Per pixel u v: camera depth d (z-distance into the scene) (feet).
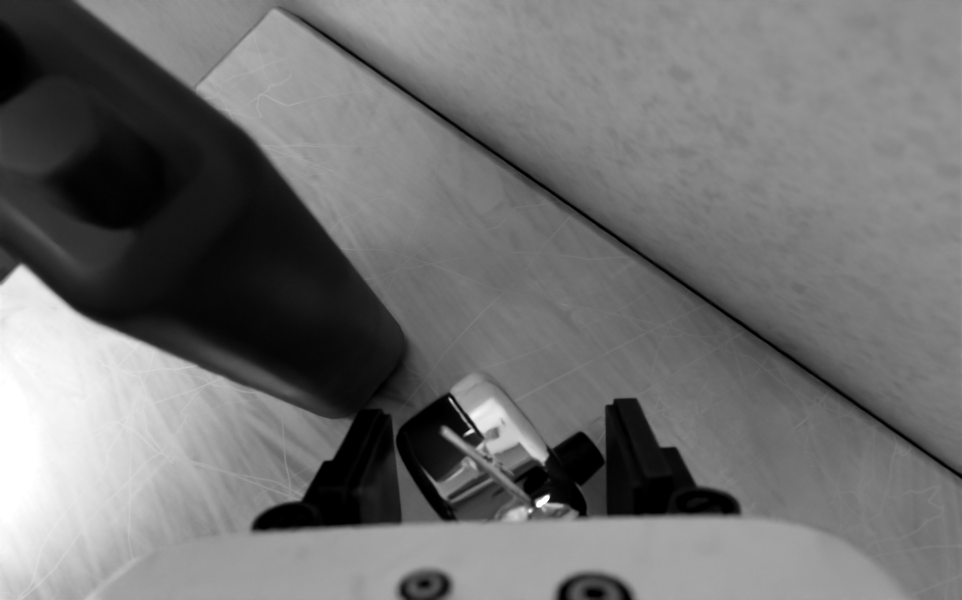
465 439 0.491
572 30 0.463
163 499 0.638
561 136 0.601
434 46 0.624
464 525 0.295
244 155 0.308
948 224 0.377
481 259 0.679
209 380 0.665
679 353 0.642
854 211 0.421
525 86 0.571
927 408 0.560
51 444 0.659
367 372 0.581
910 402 0.571
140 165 0.280
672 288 0.659
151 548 0.627
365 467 0.447
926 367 0.510
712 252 0.589
